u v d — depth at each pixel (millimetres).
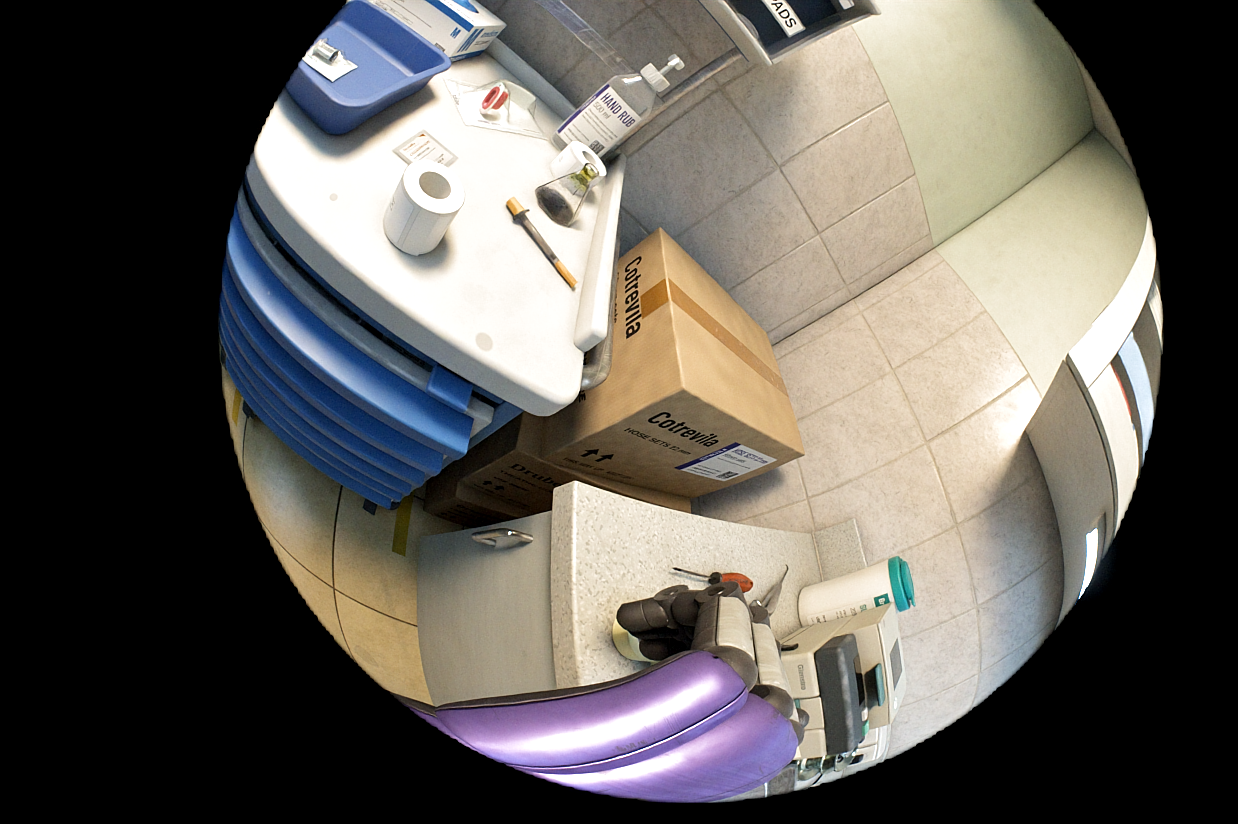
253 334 105
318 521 376
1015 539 356
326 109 95
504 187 291
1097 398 187
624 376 483
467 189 244
